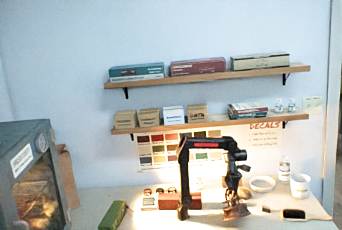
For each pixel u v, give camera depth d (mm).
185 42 1950
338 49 1927
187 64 1850
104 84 1858
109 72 1877
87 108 2081
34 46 1974
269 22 1908
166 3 1888
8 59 2000
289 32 1922
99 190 2198
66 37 1955
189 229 1728
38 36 1956
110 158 2179
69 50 1977
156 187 2167
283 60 1837
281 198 1918
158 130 1932
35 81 2037
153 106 2069
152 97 2052
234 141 1717
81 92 2051
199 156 2159
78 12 1912
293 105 1962
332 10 1865
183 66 1854
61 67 2008
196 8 1893
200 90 2033
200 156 2159
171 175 2206
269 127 2092
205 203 1940
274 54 1837
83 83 2034
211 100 2050
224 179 1772
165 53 1971
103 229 1708
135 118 1997
